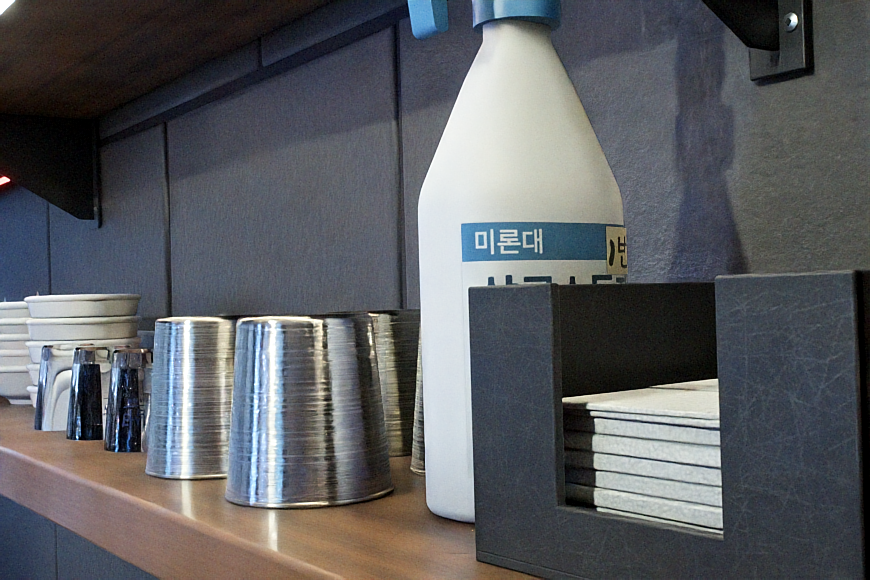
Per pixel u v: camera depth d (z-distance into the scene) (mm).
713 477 280
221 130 913
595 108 540
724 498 258
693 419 282
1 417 835
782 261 451
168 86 1009
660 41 504
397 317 568
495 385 323
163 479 509
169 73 957
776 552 247
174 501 450
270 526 394
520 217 383
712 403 300
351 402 438
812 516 240
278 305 832
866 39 417
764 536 250
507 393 319
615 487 307
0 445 660
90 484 509
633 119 519
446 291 387
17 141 1131
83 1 727
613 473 308
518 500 316
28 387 847
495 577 312
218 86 922
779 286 245
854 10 421
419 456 500
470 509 382
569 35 555
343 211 748
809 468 240
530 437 311
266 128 843
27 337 928
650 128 510
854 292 231
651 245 511
